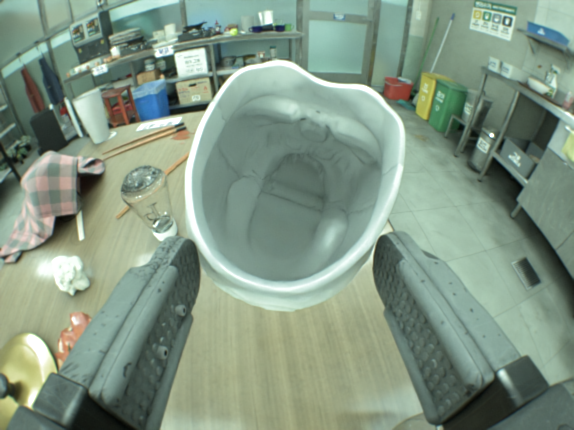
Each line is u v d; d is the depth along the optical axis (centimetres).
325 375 19.8
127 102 233.1
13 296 21.2
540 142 136.5
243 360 20.8
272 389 18.8
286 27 221.7
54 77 209.8
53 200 27.6
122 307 5.2
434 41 245.2
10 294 21.2
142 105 198.2
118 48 192.4
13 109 211.2
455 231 130.2
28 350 15.3
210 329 23.0
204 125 8.1
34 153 230.6
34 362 14.6
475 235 127.3
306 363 20.7
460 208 144.9
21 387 11.5
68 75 180.8
